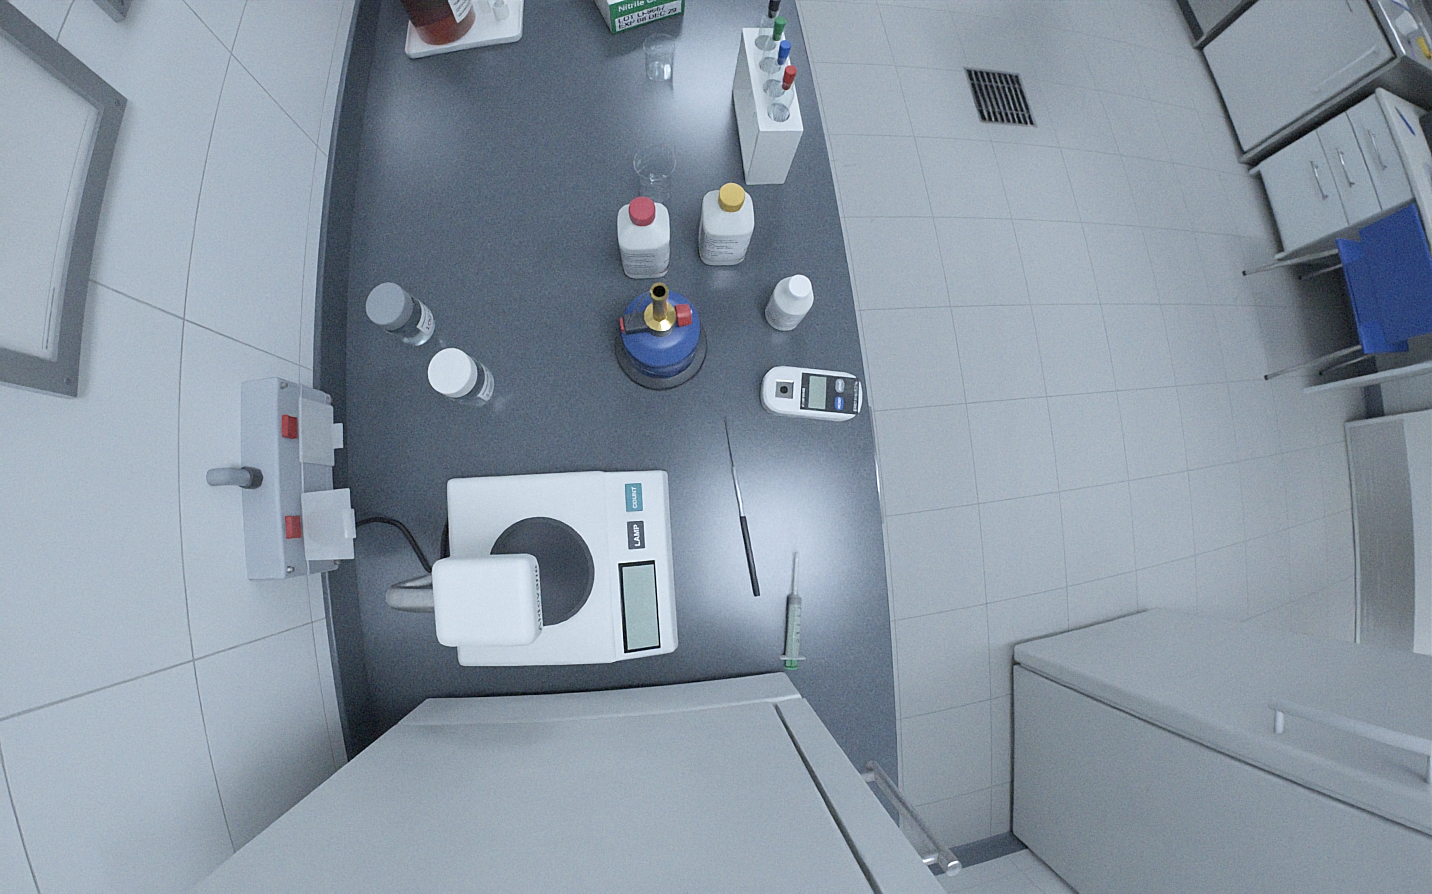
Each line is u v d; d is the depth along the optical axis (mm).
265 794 447
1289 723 725
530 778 448
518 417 732
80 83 266
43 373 264
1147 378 1753
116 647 315
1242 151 1909
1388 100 1159
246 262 519
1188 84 1923
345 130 709
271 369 566
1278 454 1768
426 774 451
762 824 354
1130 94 1884
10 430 243
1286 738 687
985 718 1612
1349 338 1860
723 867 308
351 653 656
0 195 220
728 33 806
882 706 721
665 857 324
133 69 325
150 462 378
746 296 763
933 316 1723
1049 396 1722
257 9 482
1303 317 1844
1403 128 1151
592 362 744
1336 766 561
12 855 180
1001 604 1649
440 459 721
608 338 748
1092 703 1215
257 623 497
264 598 515
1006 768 1599
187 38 383
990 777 1594
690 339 662
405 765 469
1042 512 1684
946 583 1646
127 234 349
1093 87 1871
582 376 742
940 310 1727
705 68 796
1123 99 1877
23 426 254
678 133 783
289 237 600
